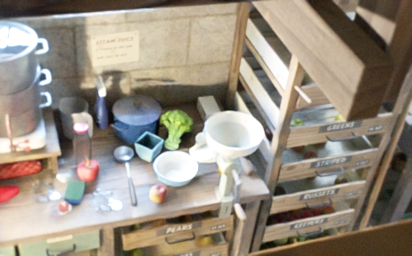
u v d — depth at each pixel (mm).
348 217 2741
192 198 2235
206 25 2482
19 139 2133
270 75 2315
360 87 353
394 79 381
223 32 2535
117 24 2341
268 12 460
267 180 2385
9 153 2162
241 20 2449
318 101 2147
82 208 2143
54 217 2097
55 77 2411
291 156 2506
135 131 2391
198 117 2627
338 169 2465
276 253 178
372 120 2322
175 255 2477
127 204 2179
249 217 2432
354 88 356
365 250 182
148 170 2331
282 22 439
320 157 2519
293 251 179
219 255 2583
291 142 2251
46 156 2189
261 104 2451
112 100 2585
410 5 342
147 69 2535
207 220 2388
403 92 2282
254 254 177
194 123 2592
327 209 2736
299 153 2526
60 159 2329
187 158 2327
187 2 369
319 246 182
